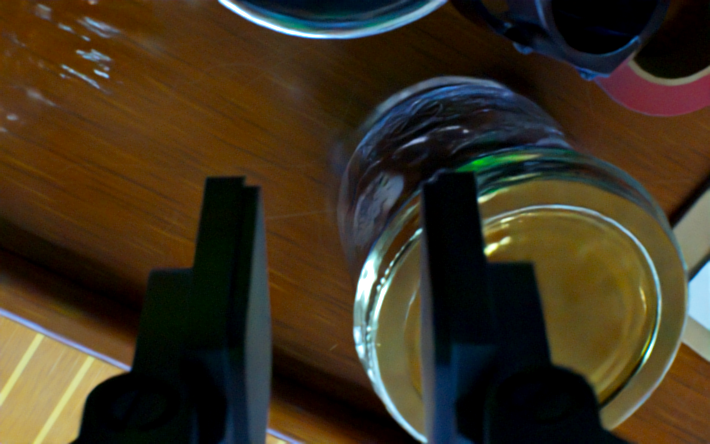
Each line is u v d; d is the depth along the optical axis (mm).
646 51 460
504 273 192
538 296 188
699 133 476
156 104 438
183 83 437
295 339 479
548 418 160
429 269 182
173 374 167
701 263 491
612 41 399
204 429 168
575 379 165
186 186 451
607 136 470
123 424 162
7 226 445
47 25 423
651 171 478
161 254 458
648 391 406
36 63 427
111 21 426
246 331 173
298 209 460
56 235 449
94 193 446
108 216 450
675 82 445
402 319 383
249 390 175
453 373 169
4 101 429
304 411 469
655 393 514
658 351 401
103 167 443
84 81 431
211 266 181
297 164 454
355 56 444
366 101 450
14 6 419
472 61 451
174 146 445
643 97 445
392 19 380
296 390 477
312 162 455
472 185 195
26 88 429
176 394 166
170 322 185
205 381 169
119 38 428
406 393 392
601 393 406
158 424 162
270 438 1577
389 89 450
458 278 178
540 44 393
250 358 177
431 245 186
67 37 425
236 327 173
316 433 471
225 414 170
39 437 1526
